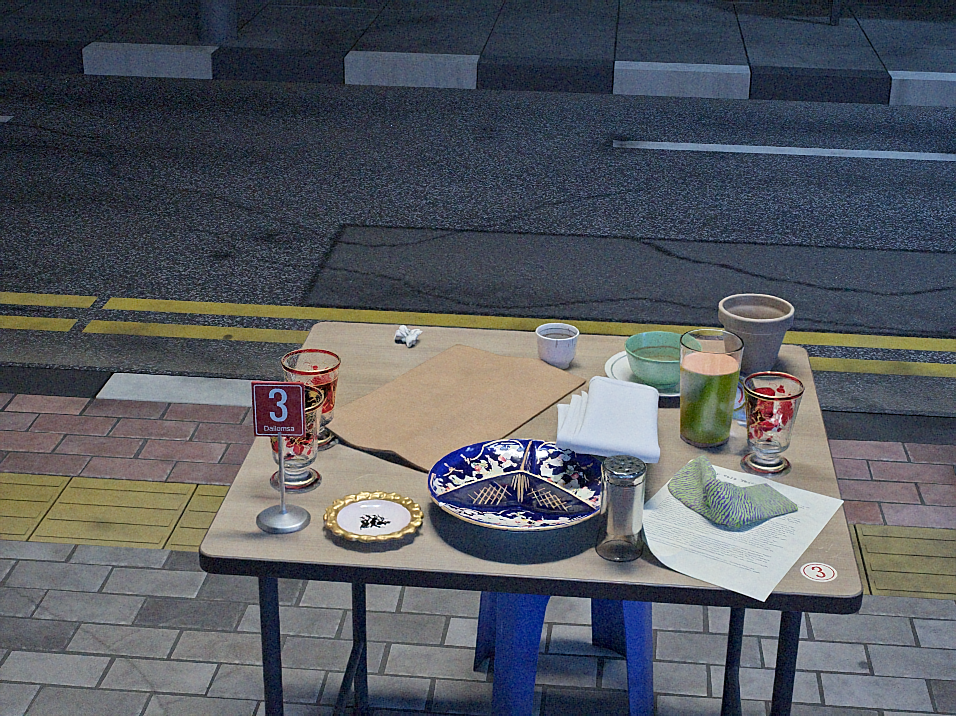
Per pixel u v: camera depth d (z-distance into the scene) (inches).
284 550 74.49
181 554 130.78
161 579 127.22
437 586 73.37
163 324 176.15
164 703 112.04
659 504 79.04
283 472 75.95
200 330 174.70
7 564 128.91
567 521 74.76
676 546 75.27
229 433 151.60
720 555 74.56
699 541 75.73
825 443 85.66
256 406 74.47
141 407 156.69
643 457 77.95
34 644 118.54
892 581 128.34
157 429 152.16
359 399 89.44
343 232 205.45
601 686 114.76
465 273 192.11
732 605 72.22
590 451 78.16
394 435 84.94
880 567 130.33
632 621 105.79
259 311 180.10
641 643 107.02
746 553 74.76
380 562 73.61
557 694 113.67
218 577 127.64
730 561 74.07
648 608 107.36
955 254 200.90
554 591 72.85
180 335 173.32
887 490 142.84
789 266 195.97
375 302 182.91
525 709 106.78
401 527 76.01
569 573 72.94
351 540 74.41
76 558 129.90
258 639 119.49
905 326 178.40
